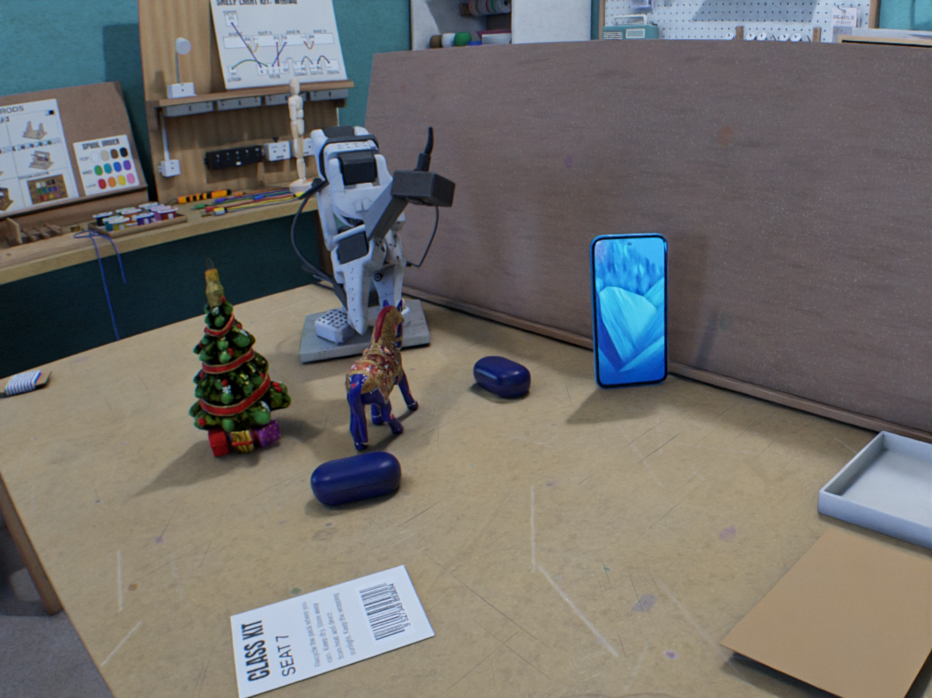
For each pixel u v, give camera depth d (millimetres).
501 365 677
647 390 712
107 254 1209
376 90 952
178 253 1823
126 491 459
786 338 696
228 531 438
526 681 360
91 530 409
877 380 660
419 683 347
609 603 425
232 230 1967
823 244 667
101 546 396
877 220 642
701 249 727
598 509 517
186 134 1617
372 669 350
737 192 701
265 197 1679
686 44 707
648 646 395
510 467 559
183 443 535
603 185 774
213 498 470
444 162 892
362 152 624
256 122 1794
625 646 393
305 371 694
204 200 1656
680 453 602
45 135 1326
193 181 1672
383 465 497
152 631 339
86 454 496
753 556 481
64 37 1351
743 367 721
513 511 504
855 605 423
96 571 373
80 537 399
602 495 534
